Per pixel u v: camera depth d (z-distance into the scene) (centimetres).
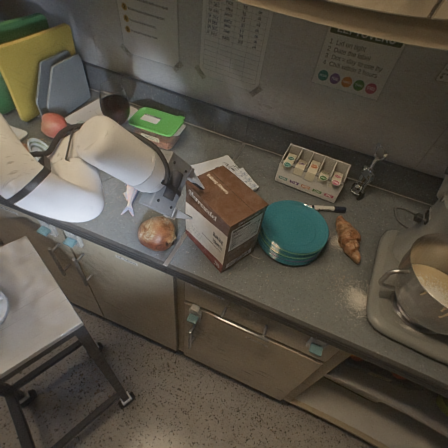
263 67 100.0
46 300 73.2
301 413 145.8
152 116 110.7
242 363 120.4
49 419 134.8
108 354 152.3
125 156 47.9
